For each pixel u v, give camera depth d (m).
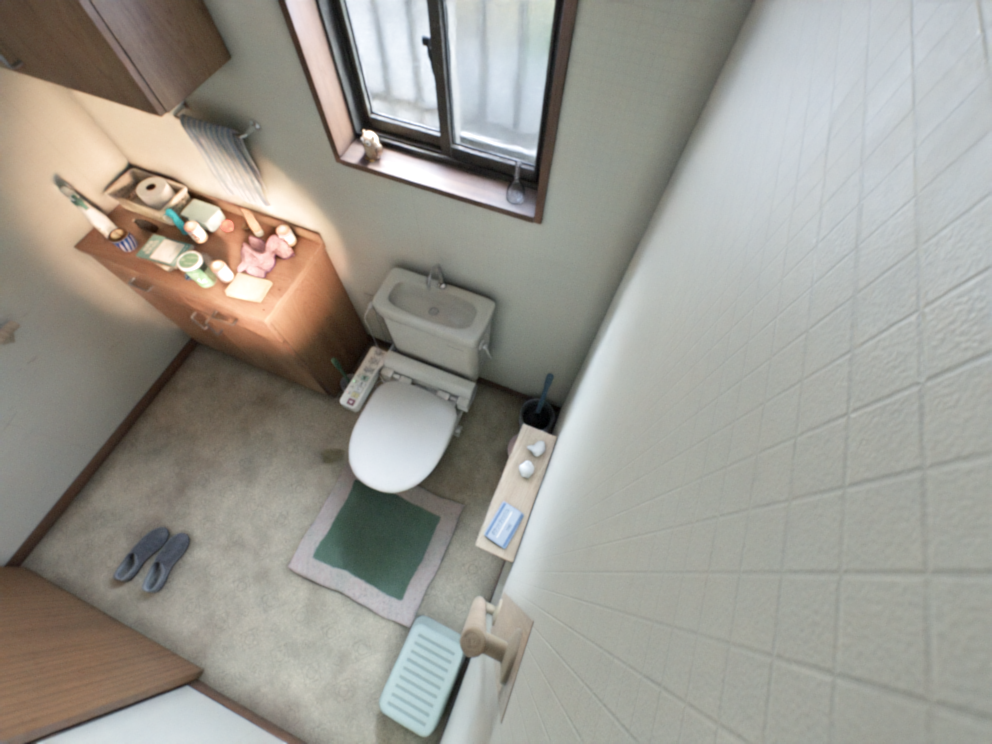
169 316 2.065
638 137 0.852
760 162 0.271
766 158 0.261
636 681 0.170
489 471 2.085
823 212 0.162
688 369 0.258
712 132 0.527
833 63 0.209
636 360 0.454
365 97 1.175
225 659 1.757
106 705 1.289
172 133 1.465
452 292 1.533
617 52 0.742
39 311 1.647
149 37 0.901
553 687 0.292
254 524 1.984
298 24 0.941
